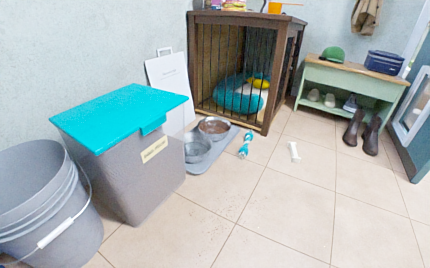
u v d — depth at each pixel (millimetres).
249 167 962
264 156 1040
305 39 1540
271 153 1064
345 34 1358
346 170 956
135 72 878
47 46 505
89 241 512
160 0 839
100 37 657
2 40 396
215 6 983
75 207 448
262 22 875
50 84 553
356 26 1246
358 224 679
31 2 422
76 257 473
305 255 586
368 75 1106
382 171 950
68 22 534
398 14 1104
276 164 987
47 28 486
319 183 876
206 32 1209
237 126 1292
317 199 794
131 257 557
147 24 832
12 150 454
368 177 910
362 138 1226
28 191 518
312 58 1285
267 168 960
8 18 390
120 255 557
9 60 426
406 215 701
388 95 1109
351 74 1178
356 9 1201
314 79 1330
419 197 784
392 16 1129
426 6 985
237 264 564
